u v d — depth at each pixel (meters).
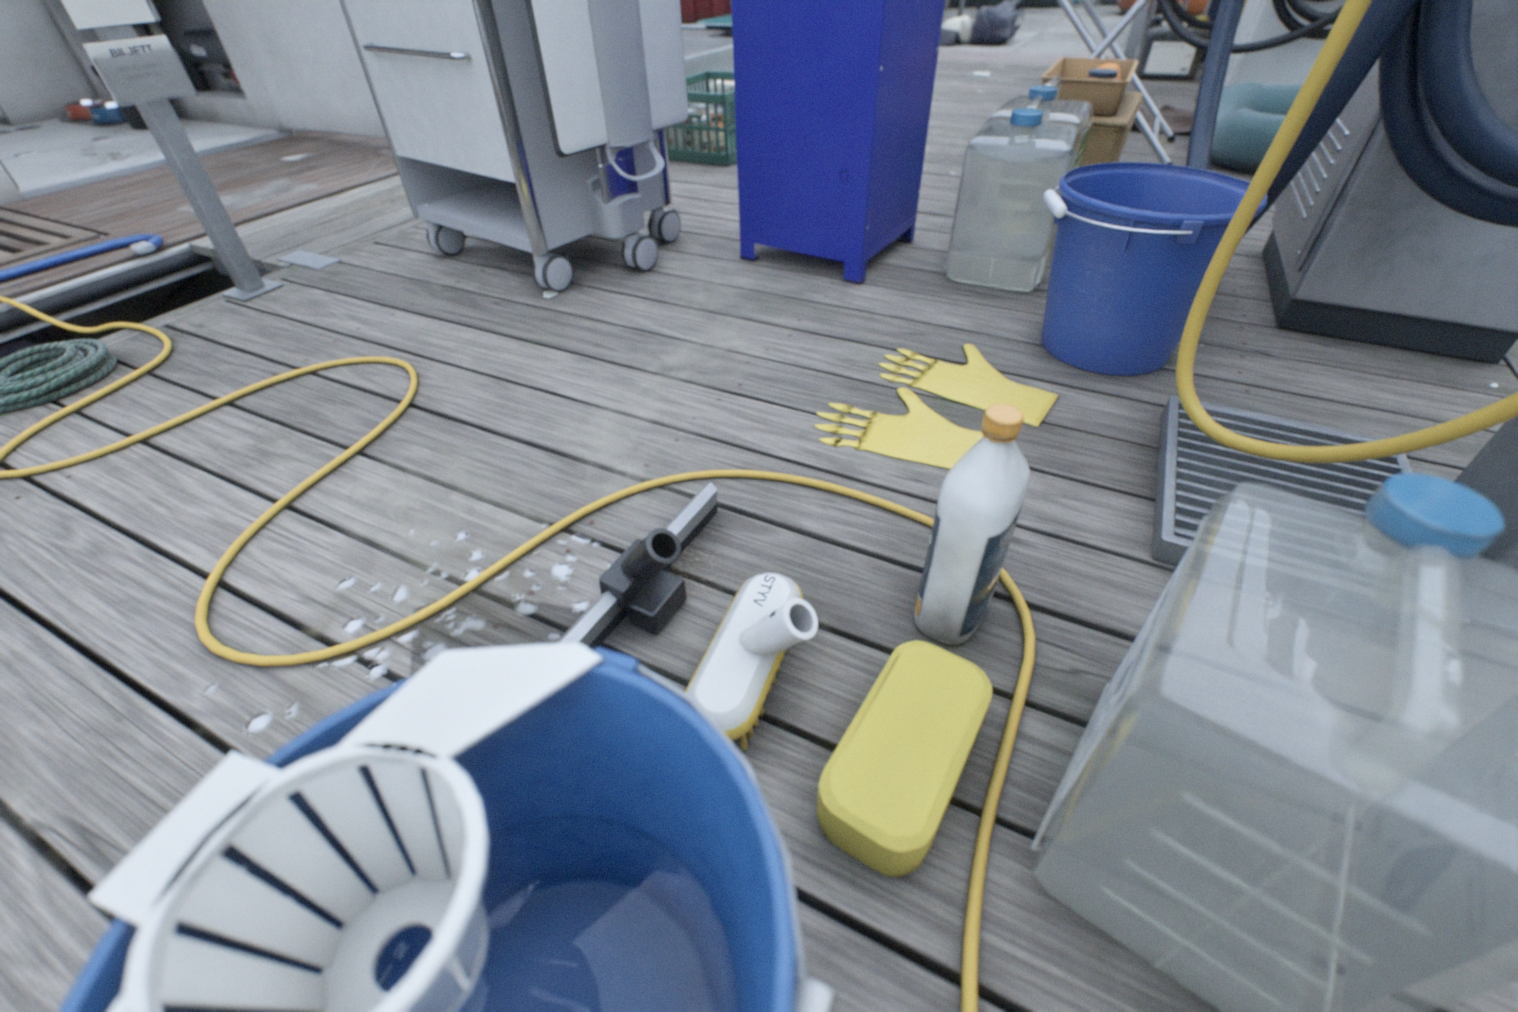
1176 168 1.064
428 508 0.858
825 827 0.520
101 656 0.689
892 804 0.495
